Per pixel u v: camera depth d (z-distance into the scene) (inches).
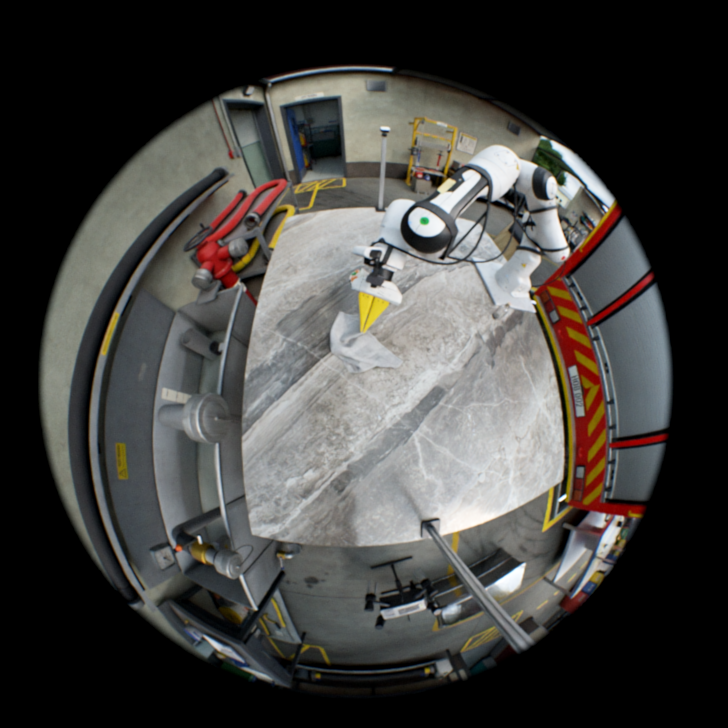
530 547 32.16
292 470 18.86
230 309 39.40
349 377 21.31
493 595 19.53
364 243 27.31
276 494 18.13
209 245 27.31
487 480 17.52
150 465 22.25
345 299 24.07
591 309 25.65
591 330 27.36
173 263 29.26
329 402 20.68
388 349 22.02
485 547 36.18
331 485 18.38
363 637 25.22
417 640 21.81
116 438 14.42
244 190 43.75
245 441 19.75
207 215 35.10
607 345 21.18
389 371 21.34
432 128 37.95
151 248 15.10
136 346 21.38
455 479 17.92
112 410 14.47
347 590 34.89
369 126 45.07
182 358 36.74
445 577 34.06
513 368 20.92
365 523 17.12
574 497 27.69
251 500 17.86
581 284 26.94
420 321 22.90
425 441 19.24
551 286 42.36
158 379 28.33
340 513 17.51
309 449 19.44
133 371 20.88
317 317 23.48
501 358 21.34
